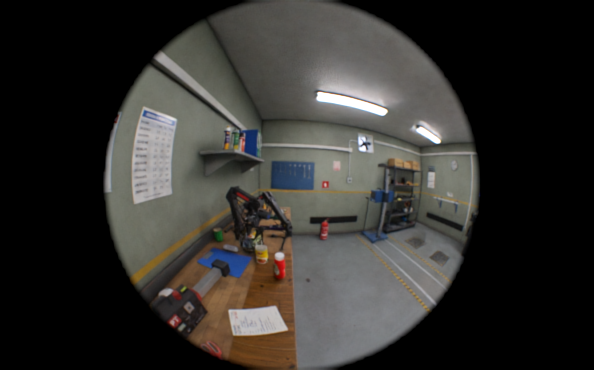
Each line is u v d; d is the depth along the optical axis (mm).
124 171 171
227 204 1363
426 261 1155
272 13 269
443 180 1931
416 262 1296
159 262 319
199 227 804
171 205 524
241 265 689
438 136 1566
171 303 137
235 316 301
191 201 733
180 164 604
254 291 489
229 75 945
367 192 3056
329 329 670
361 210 3097
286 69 1119
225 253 785
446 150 1668
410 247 1845
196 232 755
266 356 114
